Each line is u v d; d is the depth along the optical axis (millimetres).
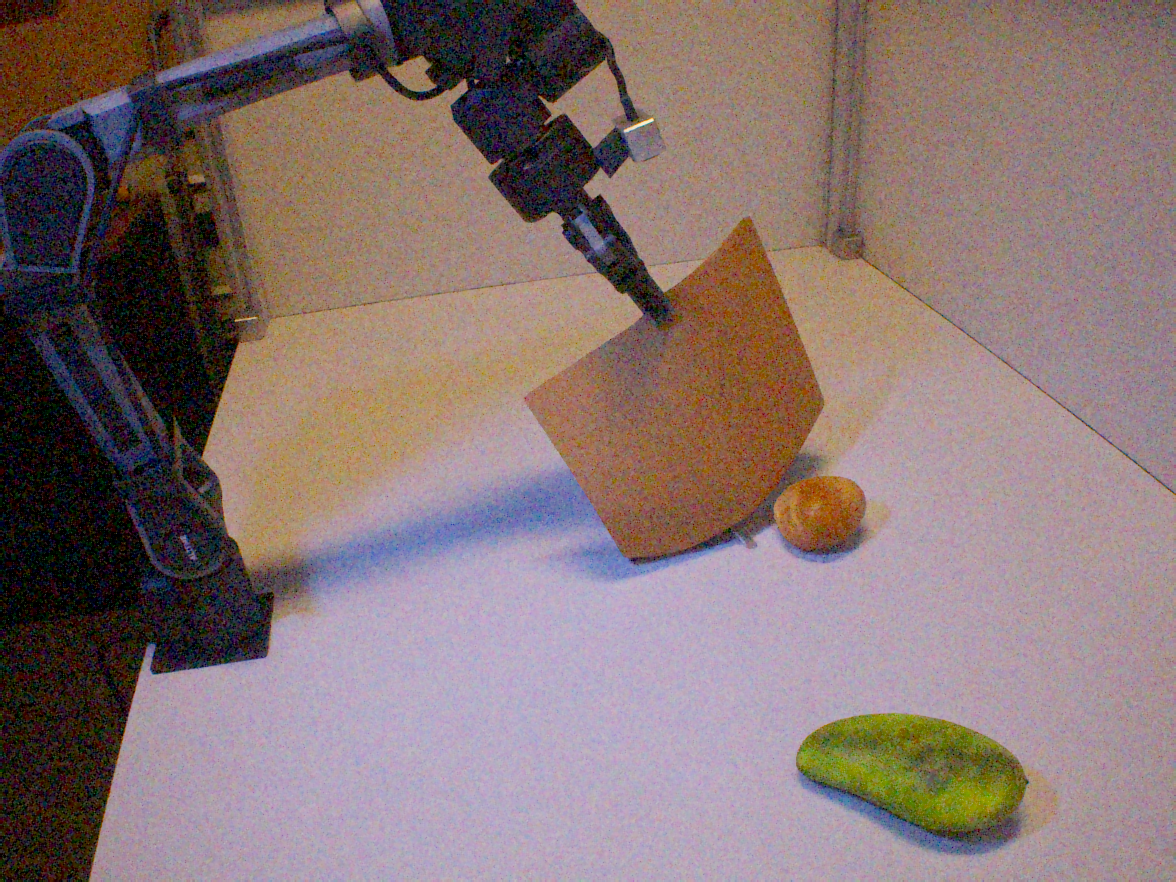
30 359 1641
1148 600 705
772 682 666
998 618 705
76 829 1482
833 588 753
